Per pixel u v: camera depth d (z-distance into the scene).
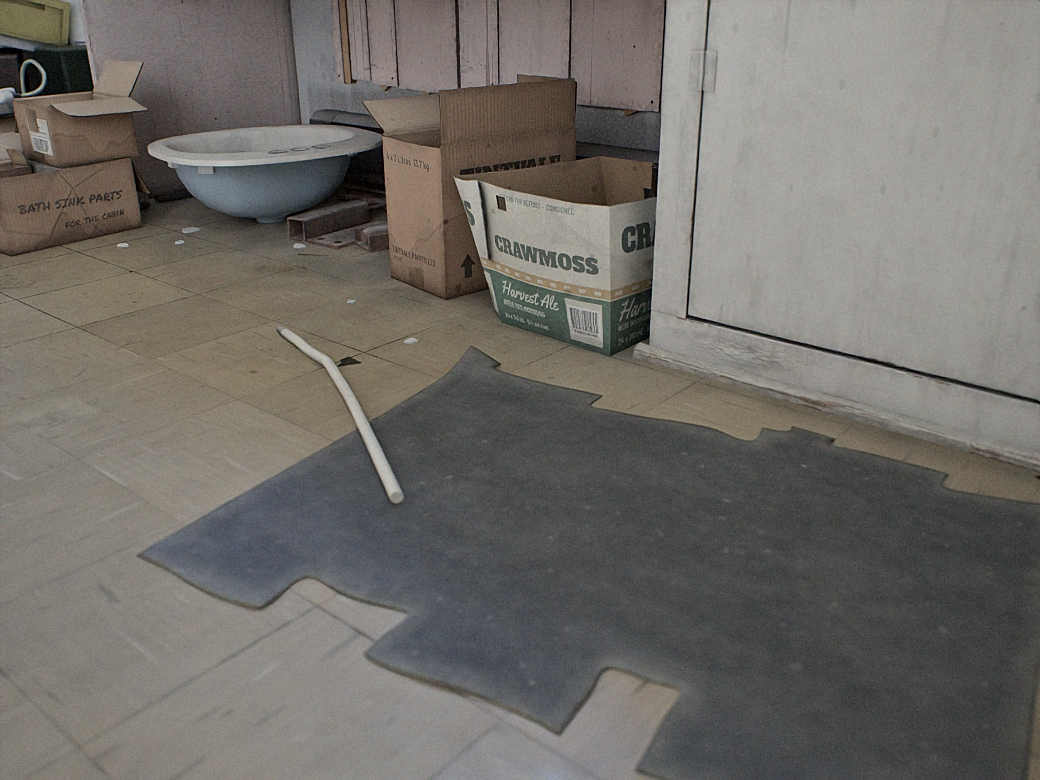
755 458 1.135
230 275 1.845
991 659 0.804
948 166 1.082
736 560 0.940
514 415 1.248
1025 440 1.123
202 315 1.629
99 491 1.075
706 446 1.166
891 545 0.964
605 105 2.058
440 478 1.095
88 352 1.472
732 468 1.112
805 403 1.279
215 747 0.719
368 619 0.860
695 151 1.285
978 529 0.991
